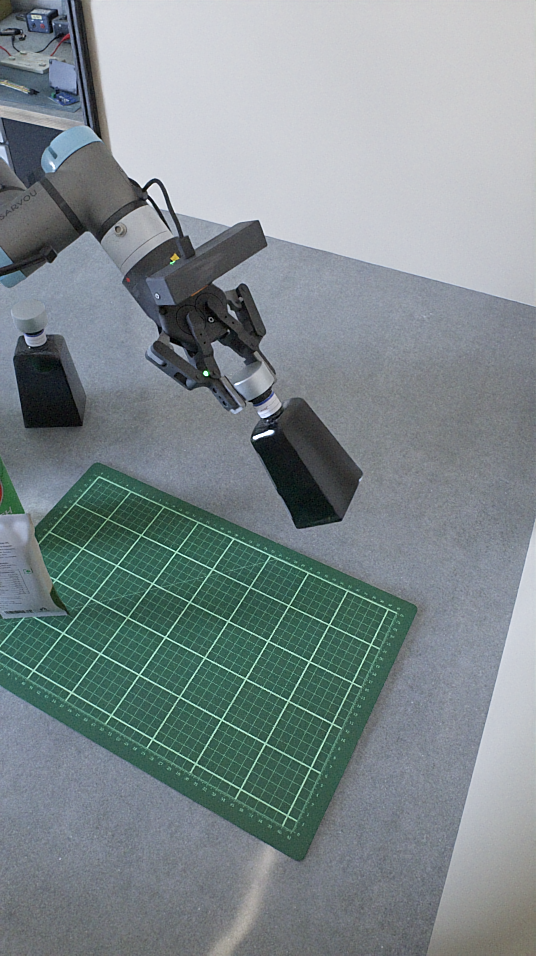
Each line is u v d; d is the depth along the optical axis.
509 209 1.083
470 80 0.978
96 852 0.640
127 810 0.664
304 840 0.648
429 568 0.844
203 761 0.692
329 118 1.097
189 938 0.599
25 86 1.790
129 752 0.696
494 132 1.013
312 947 0.596
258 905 0.616
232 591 0.815
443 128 1.038
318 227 1.241
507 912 0.406
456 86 0.990
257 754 0.697
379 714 0.729
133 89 1.196
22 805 0.664
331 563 0.846
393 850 0.646
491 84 0.970
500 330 1.136
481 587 0.828
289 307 1.162
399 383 1.050
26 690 0.734
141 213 0.679
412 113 1.041
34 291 1.177
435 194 1.114
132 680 0.744
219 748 0.700
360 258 1.251
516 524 0.888
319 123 1.109
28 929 0.600
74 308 1.149
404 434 0.984
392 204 1.155
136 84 1.187
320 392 1.034
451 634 0.789
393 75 1.014
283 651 0.769
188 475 0.928
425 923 0.609
